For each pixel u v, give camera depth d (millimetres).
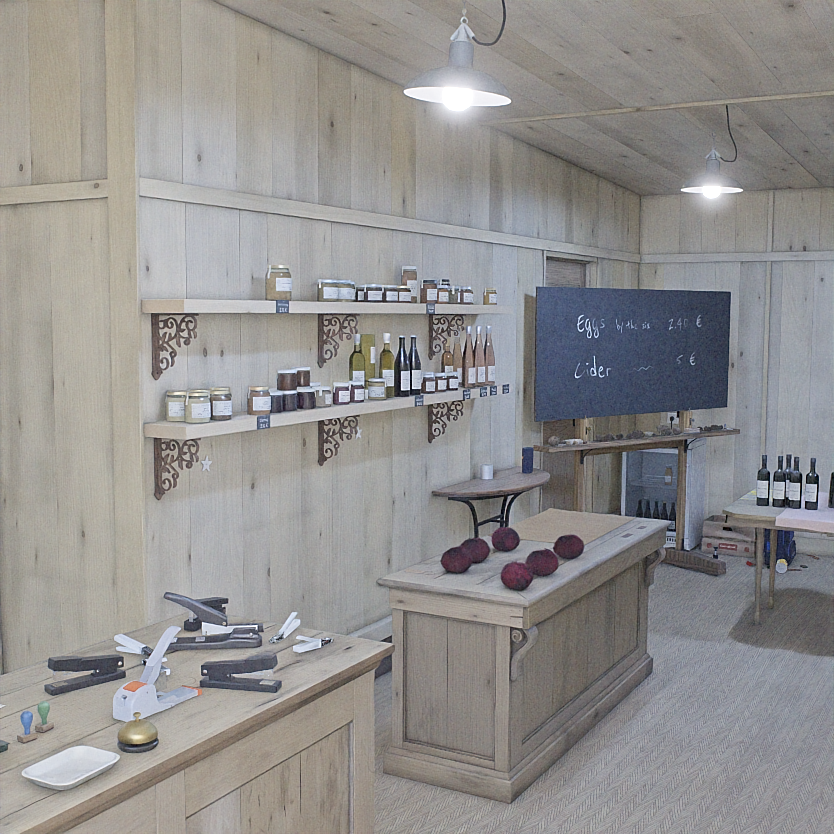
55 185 4051
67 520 4198
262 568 4655
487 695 4119
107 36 3861
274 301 4269
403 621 4268
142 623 4020
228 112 4301
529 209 6880
